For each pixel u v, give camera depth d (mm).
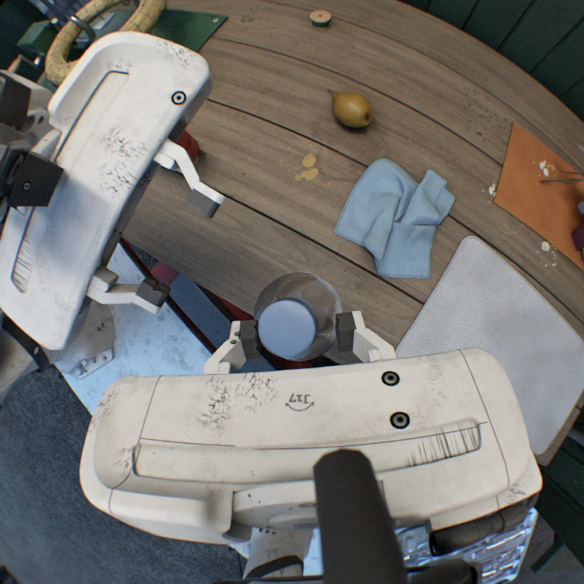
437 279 476
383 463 101
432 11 457
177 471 102
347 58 465
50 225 133
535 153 441
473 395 116
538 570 429
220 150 492
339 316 177
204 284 505
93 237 142
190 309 1057
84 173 130
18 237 128
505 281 462
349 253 485
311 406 122
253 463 106
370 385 127
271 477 101
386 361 138
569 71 352
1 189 72
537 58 393
